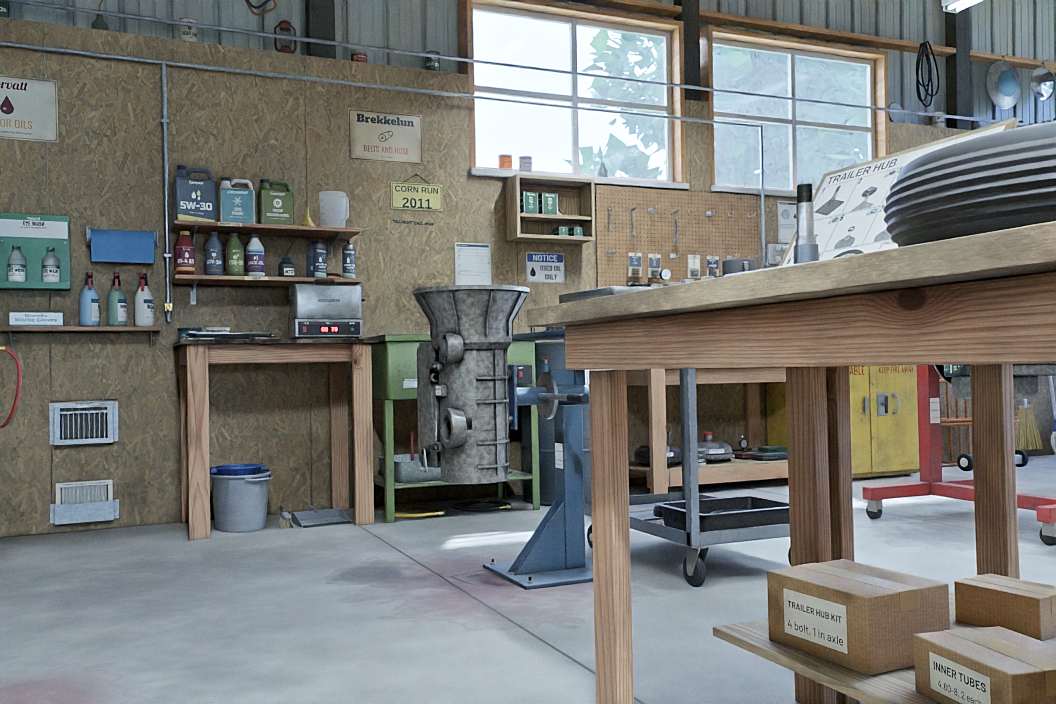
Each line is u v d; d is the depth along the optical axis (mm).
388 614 2829
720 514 3086
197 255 4749
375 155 5128
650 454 5163
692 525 3012
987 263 884
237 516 4344
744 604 2869
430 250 5245
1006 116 7280
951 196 984
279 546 3979
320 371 4984
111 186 4598
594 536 1850
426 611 2854
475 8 5486
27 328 4308
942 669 1421
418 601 2979
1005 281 947
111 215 4595
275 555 3785
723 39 6189
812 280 1102
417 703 2073
